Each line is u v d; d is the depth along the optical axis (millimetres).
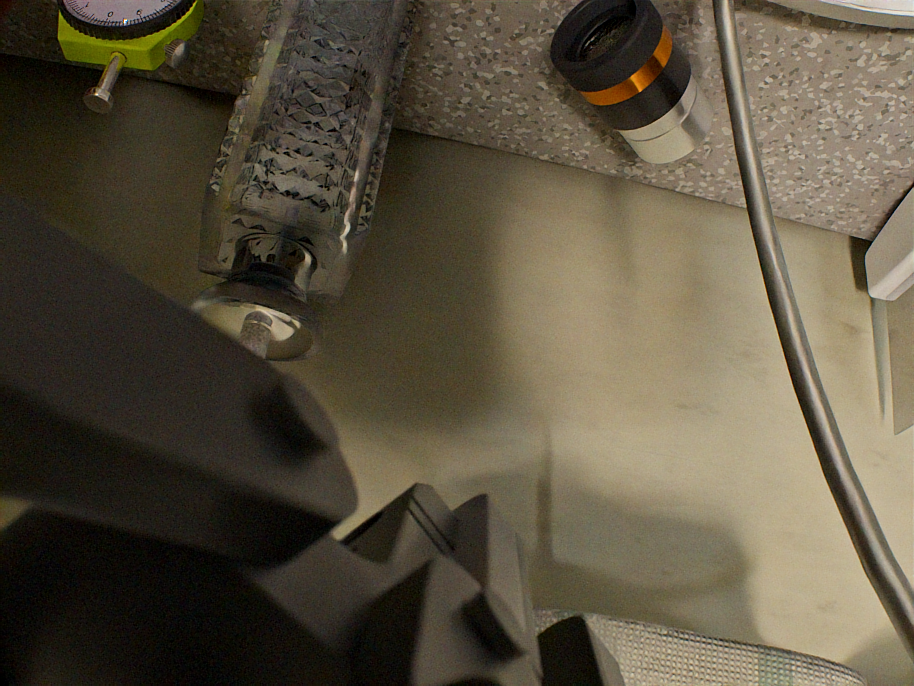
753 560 296
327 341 304
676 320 335
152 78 324
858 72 270
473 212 341
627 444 307
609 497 297
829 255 366
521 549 86
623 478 301
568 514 291
